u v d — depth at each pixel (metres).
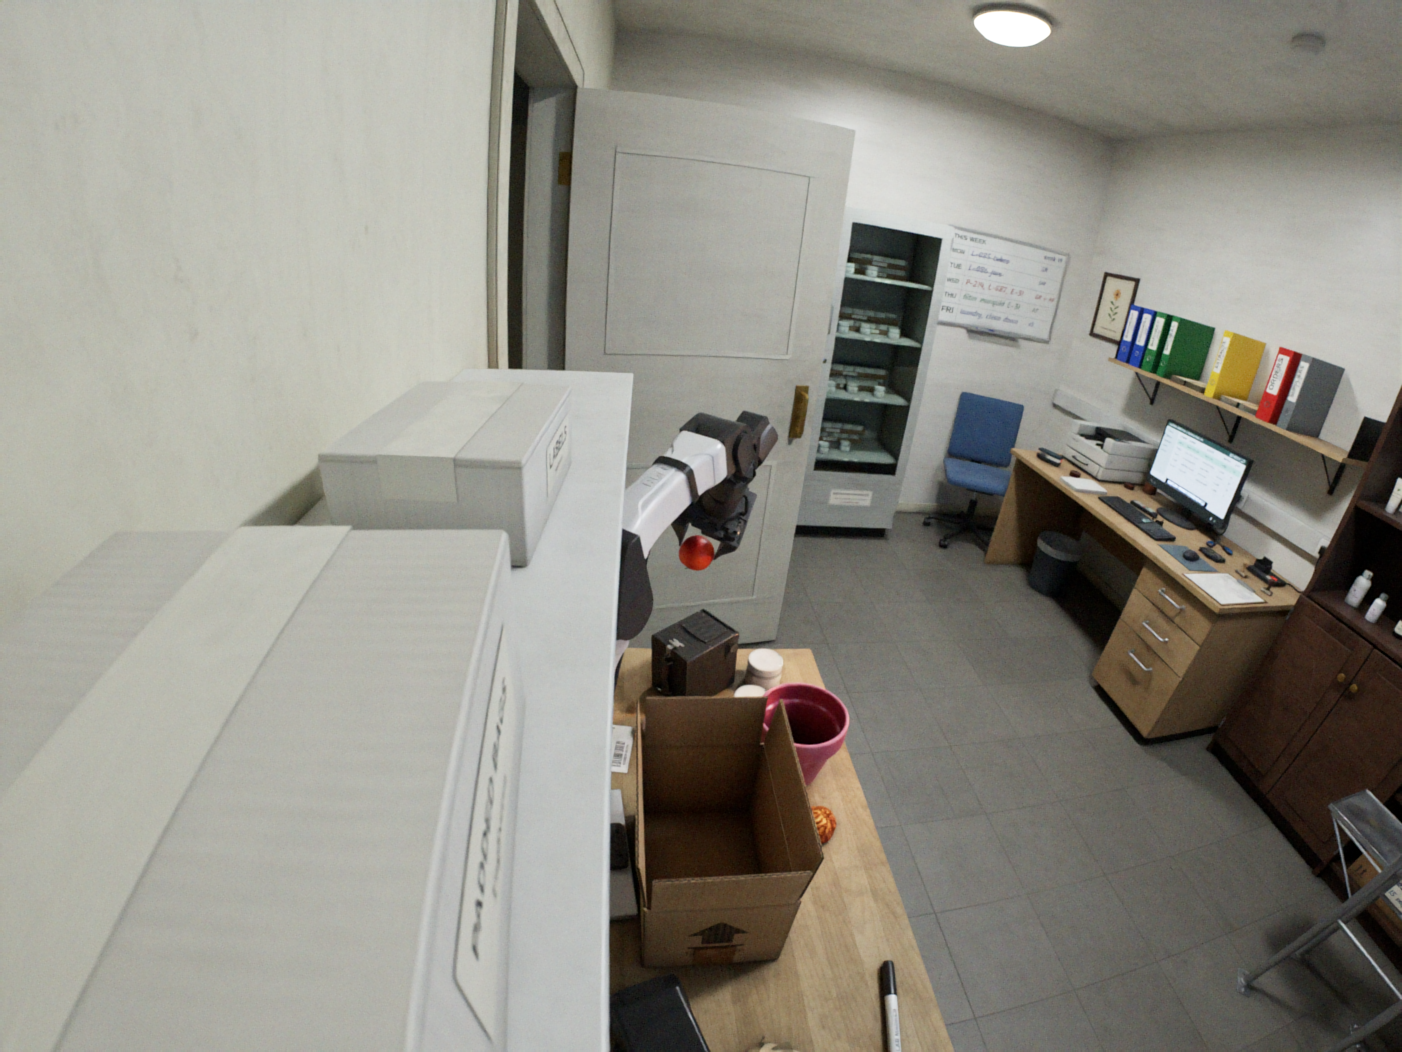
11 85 0.119
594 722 0.254
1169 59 1.689
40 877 0.071
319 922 0.083
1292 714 1.749
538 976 0.154
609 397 0.698
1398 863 0.927
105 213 0.176
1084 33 1.716
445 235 0.641
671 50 2.586
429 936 0.087
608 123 1.513
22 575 0.156
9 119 0.122
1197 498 2.403
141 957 0.068
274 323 0.327
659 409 1.998
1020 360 3.638
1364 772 1.430
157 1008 0.062
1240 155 2.150
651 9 2.207
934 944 1.449
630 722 0.991
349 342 0.439
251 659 0.135
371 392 0.493
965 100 2.826
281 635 0.147
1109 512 2.503
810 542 3.534
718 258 1.805
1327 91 1.424
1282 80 1.494
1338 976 1.210
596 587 0.347
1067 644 2.822
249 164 0.268
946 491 4.050
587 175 1.572
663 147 1.590
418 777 0.115
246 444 0.311
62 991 0.058
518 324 2.052
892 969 0.626
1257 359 2.193
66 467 0.176
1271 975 1.256
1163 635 2.096
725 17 2.256
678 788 0.804
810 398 2.140
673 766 0.780
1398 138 1.413
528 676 0.274
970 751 2.142
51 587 0.143
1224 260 2.354
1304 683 1.714
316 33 0.297
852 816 0.856
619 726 0.978
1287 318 2.048
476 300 0.812
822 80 2.731
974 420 3.674
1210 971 1.301
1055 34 1.800
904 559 3.464
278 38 0.261
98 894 0.073
